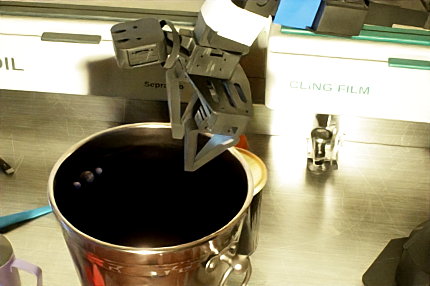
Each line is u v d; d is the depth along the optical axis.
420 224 1.318
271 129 1.584
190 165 1.055
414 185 1.501
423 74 1.337
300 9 0.951
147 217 1.262
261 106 1.557
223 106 0.972
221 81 1.012
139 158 1.213
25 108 1.620
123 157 1.206
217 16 0.956
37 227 1.429
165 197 1.245
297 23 0.961
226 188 1.185
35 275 1.240
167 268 1.056
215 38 0.962
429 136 1.552
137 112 1.596
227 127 1.004
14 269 1.254
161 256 1.040
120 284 1.083
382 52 1.317
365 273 1.349
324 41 1.322
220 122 0.970
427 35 1.320
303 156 1.553
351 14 0.951
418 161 1.544
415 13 0.995
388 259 1.369
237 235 1.105
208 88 0.989
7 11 1.365
